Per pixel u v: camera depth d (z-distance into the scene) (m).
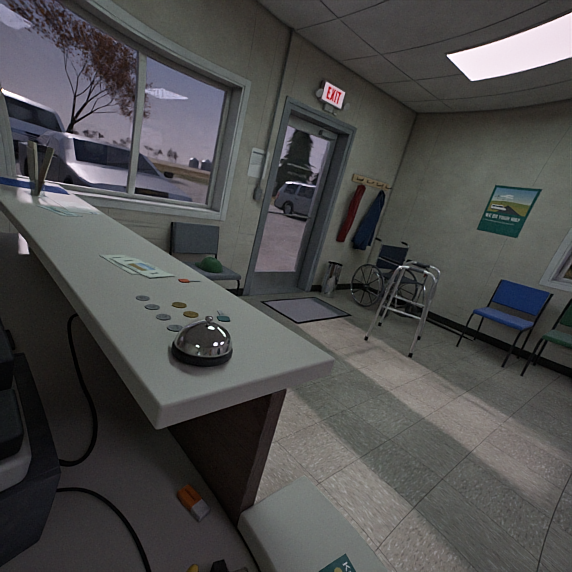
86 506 0.573
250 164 3.347
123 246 0.986
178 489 0.620
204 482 0.643
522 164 3.882
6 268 1.414
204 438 0.646
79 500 0.580
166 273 0.823
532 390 3.142
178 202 3.201
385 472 1.774
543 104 3.802
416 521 1.559
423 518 1.582
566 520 1.866
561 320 3.545
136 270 0.798
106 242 0.989
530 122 3.854
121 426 0.730
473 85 3.514
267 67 3.093
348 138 4.056
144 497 0.596
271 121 3.321
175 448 0.704
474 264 4.234
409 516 1.570
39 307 1.153
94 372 0.884
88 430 0.705
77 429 0.703
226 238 3.493
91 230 1.088
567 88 3.488
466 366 3.333
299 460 1.726
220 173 3.294
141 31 2.443
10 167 2.273
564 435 2.565
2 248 1.630
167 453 0.688
